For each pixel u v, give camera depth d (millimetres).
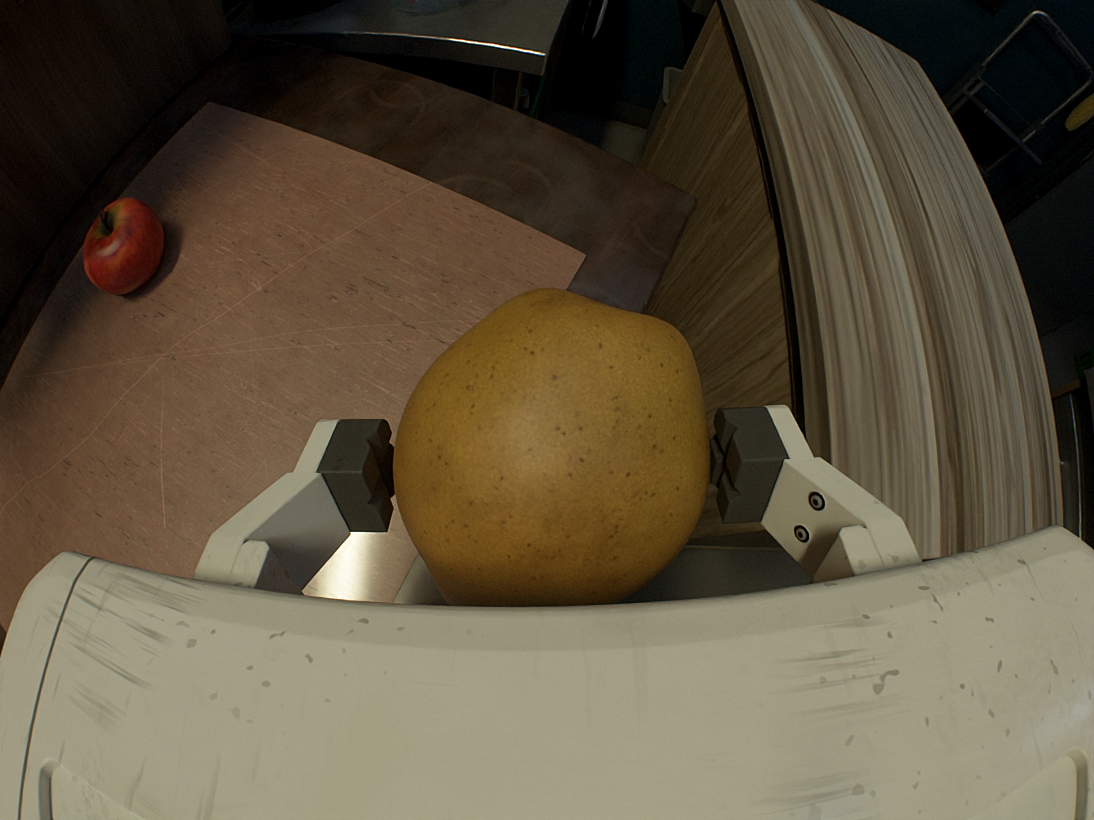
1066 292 1568
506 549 80
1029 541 54
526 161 356
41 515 221
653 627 53
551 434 78
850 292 522
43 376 245
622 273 342
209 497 256
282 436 274
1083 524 609
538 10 569
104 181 295
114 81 243
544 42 545
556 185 354
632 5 1221
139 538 238
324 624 54
